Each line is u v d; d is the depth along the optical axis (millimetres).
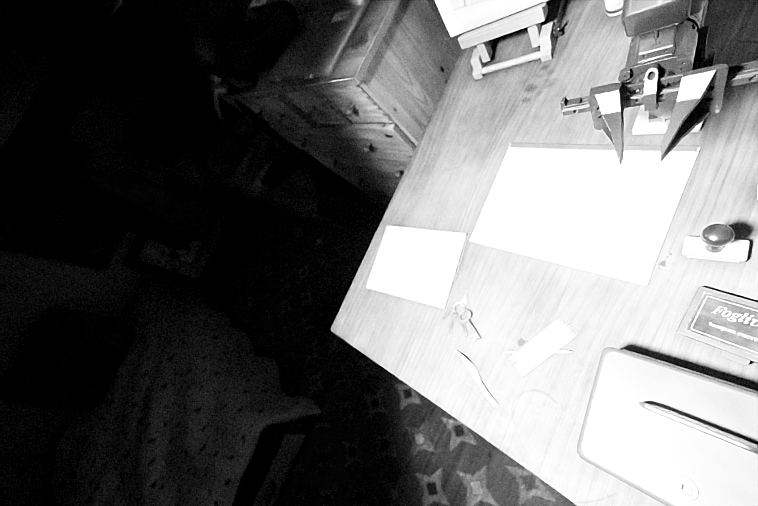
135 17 2126
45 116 1785
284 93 1103
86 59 1841
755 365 456
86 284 2595
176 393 1952
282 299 2311
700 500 397
